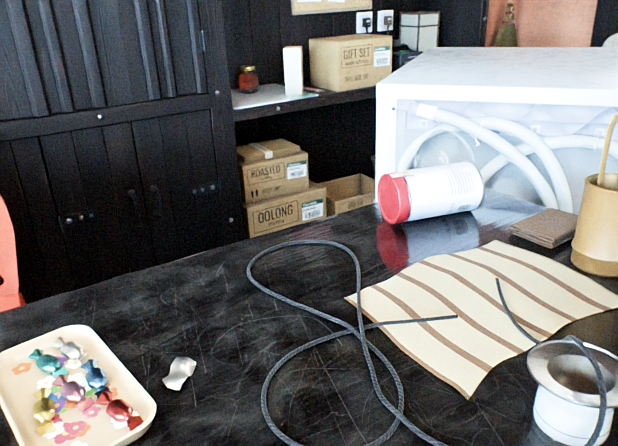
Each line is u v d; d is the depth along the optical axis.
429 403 0.446
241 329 0.554
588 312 0.553
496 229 0.745
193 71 1.667
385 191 0.775
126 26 1.523
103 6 1.475
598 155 0.967
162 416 0.446
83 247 1.668
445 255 0.678
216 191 1.843
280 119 2.282
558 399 0.390
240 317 0.574
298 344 0.527
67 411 0.451
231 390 0.471
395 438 0.414
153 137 1.669
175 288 0.636
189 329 0.558
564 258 0.662
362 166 2.609
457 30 2.353
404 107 1.069
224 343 0.534
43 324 0.579
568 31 2.641
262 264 0.682
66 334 0.545
